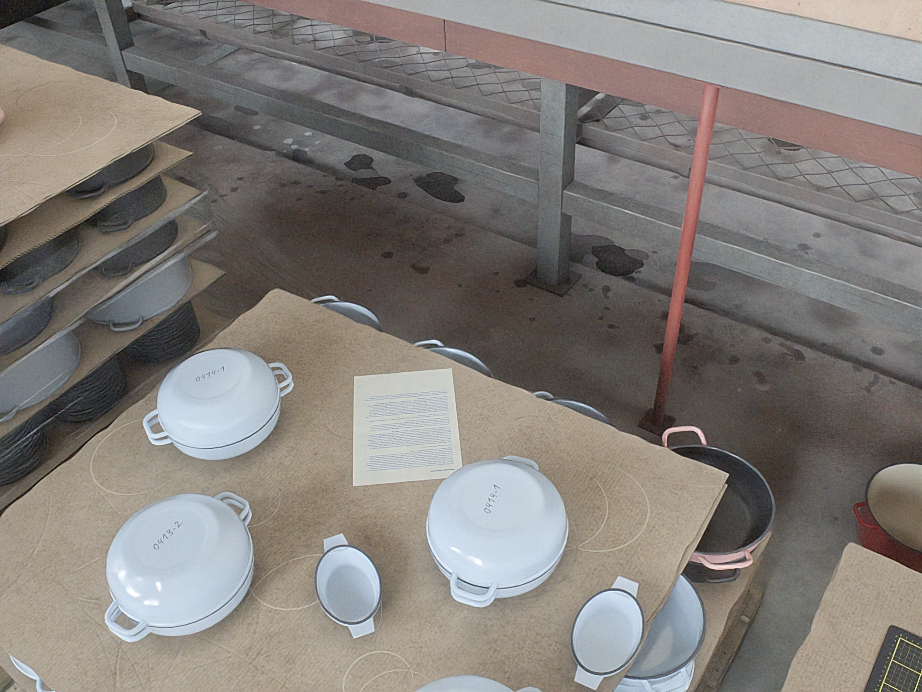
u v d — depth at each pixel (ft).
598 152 11.848
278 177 11.331
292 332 6.466
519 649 4.530
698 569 5.137
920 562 6.369
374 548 5.032
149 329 6.300
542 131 8.242
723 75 5.496
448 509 4.642
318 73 14.045
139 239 6.046
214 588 4.440
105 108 5.930
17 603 4.840
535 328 8.935
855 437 7.681
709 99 5.697
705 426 7.856
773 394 8.112
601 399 8.158
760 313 9.264
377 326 6.658
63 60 14.461
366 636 4.620
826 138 6.603
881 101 5.016
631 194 11.051
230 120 12.982
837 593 5.224
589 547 4.976
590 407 5.844
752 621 6.226
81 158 5.431
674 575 4.816
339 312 6.835
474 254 9.912
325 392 5.989
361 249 10.073
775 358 8.466
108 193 5.670
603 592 4.621
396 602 4.765
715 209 10.734
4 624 4.743
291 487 5.387
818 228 10.360
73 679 4.491
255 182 11.265
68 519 5.266
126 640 4.419
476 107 9.347
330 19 8.883
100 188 5.690
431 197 11.183
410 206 10.694
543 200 8.745
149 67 11.379
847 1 4.852
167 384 5.456
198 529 4.600
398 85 9.818
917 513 7.034
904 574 5.297
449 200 11.103
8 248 5.256
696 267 9.866
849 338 8.919
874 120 5.104
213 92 10.890
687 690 4.848
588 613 4.613
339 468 5.485
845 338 8.922
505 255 9.875
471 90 9.065
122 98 6.032
